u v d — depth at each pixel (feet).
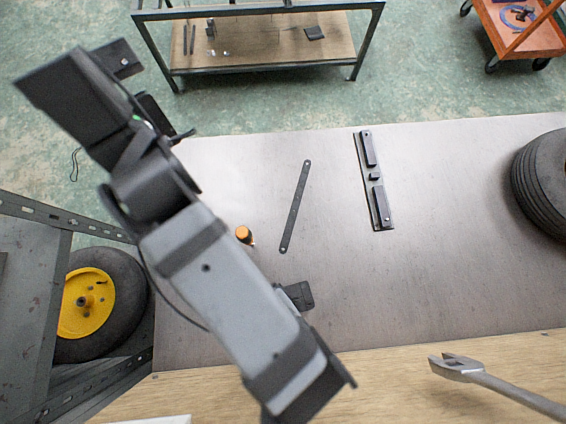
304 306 2.018
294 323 0.622
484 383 0.934
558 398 1.044
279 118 5.931
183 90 6.137
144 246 0.563
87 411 2.192
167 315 2.018
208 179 2.395
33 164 5.493
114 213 0.551
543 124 2.632
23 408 1.273
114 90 0.679
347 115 5.978
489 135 2.582
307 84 6.257
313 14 6.171
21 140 5.678
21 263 1.499
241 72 6.355
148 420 0.972
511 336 1.923
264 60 5.691
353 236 2.236
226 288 0.601
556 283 2.126
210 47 5.798
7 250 1.522
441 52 6.640
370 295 2.082
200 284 0.589
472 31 6.896
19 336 1.376
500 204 2.345
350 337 1.982
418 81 6.324
